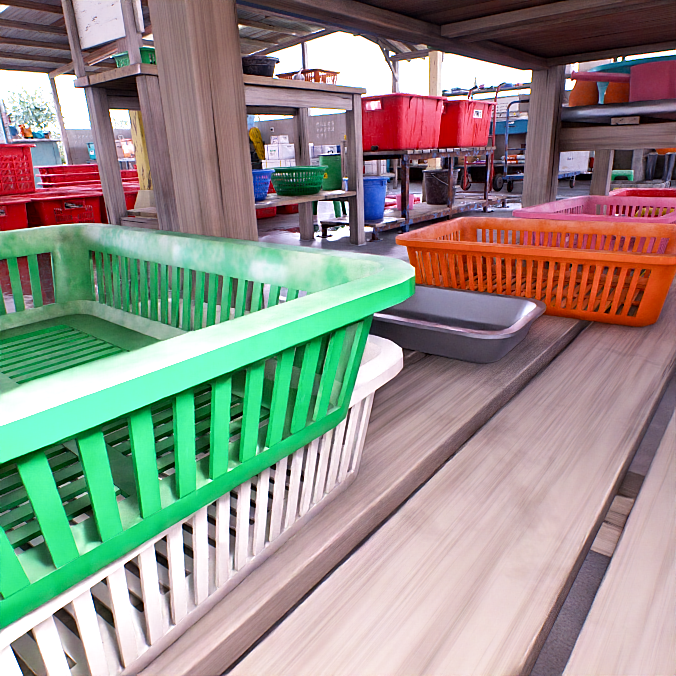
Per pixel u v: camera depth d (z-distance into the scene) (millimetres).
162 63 501
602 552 372
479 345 501
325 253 248
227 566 245
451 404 441
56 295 401
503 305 602
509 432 395
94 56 9293
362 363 338
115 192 2203
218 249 295
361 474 350
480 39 850
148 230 355
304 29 9591
